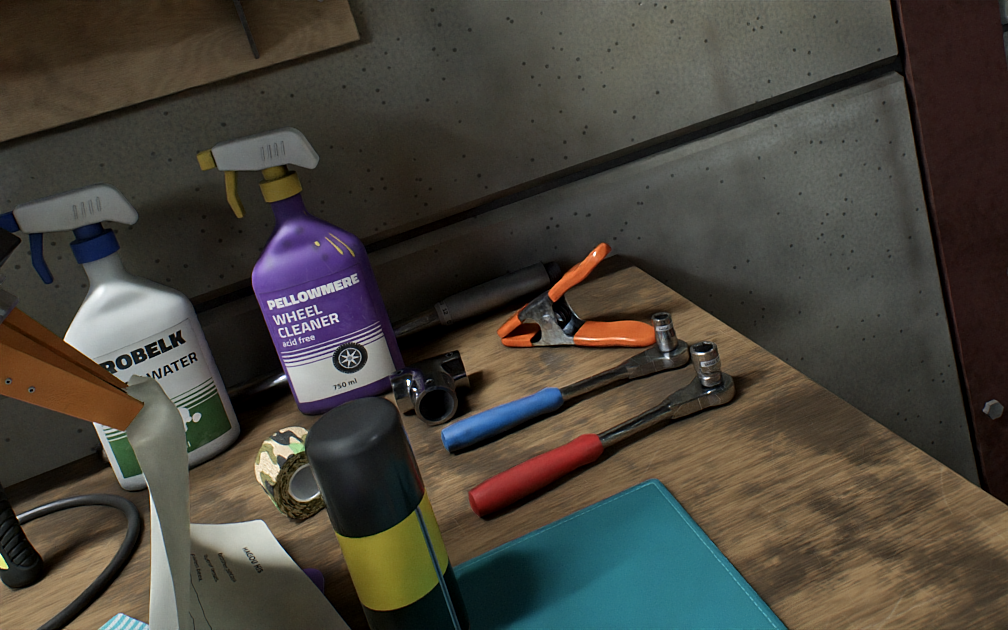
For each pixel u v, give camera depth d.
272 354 0.886
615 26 0.934
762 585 0.461
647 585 0.476
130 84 0.790
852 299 1.078
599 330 0.771
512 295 0.898
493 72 0.904
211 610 0.521
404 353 0.867
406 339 0.879
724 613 0.445
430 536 0.454
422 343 0.879
